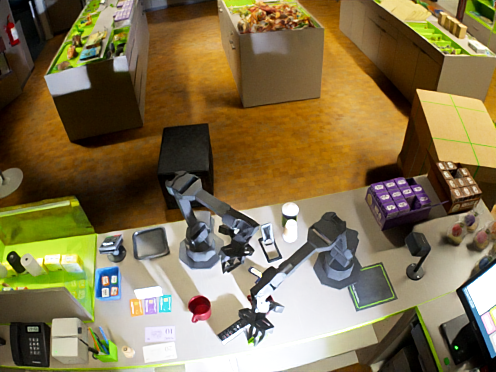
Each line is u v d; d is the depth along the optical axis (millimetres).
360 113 3894
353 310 1398
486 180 2167
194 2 6784
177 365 1308
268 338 1347
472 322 1101
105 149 3716
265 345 1326
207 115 3998
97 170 3497
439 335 1257
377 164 3329
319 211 1776
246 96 3928
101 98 3555
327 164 3365
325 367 2048
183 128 3175
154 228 1742
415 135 2752
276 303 1224
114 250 1523
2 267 1204
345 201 1808
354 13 4827
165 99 4289
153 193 3238
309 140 3613
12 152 3839
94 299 1491
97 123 3758
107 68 3333
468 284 1177
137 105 3711
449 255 1523
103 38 3577
